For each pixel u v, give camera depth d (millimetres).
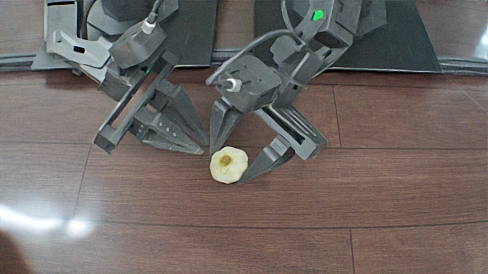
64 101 753
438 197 624
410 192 632
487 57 819
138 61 384
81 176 656
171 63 498
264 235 596
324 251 580
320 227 602
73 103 749
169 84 482
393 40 789
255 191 639
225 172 487
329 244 586
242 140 695
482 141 687
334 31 407
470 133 698
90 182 650
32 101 755
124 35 403
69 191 640
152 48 385
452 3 932
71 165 669
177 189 642
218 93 757
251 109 369
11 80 791
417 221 602
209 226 606
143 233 599
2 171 661
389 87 763
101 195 636
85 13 425
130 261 573
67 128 715
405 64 749
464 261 557
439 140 690
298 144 436
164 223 609
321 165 665
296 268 566
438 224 597
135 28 396
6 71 808
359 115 724
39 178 654
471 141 687
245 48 326
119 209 622
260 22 819
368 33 793
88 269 564
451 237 582
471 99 746
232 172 484
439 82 771
